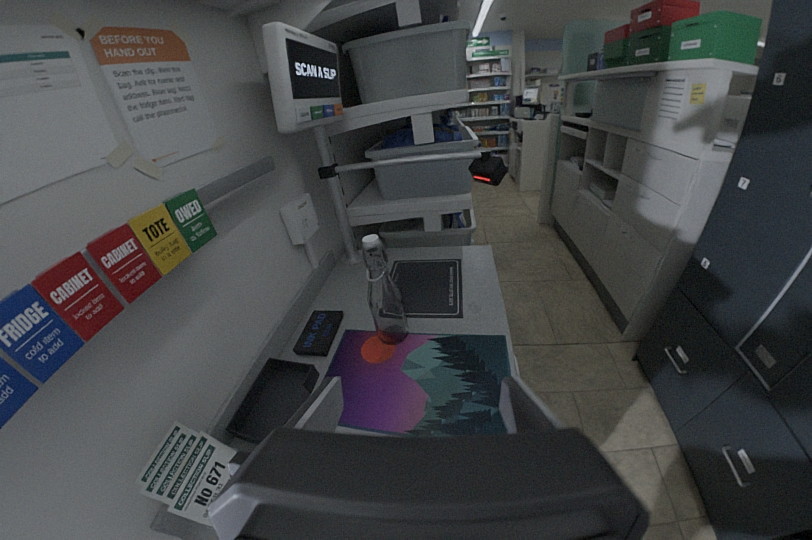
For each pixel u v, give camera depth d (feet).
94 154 0.584
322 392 0.368
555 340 4.581
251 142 1.339
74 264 0.483
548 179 7.492
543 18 8.462
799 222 1.173
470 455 0.188
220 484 0.716
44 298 0.408
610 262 4.544
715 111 1.885
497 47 10.941
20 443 0.346
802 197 1.124
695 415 2.250
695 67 1.858
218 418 1.033
